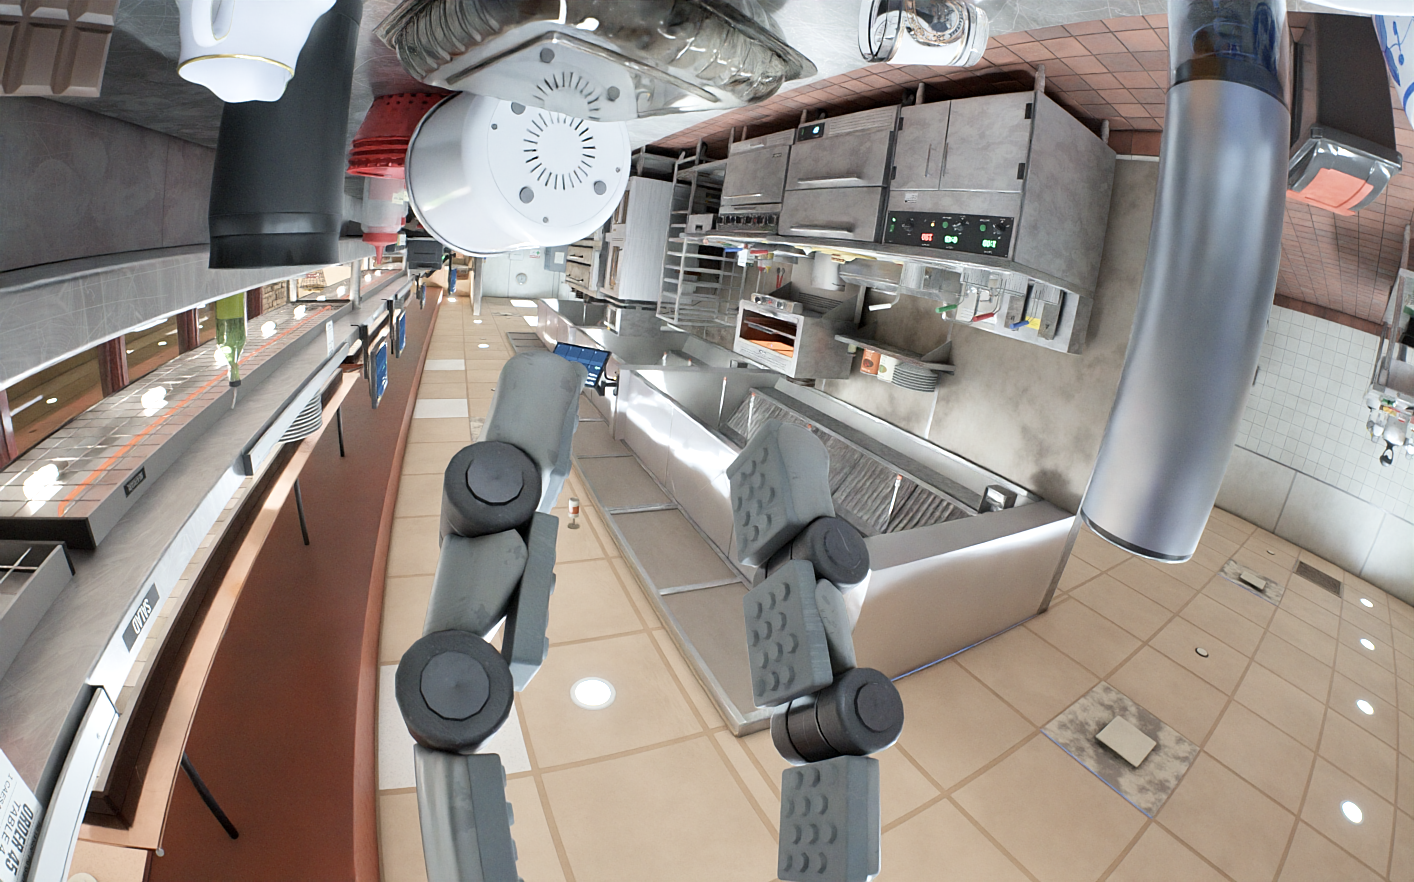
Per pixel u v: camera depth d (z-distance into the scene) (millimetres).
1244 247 123
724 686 1944
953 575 2059
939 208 2220
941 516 2875
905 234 2411
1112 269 2261
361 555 1969
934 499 2970
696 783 1537
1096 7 185
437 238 491
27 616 212
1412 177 950
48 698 179
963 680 2152
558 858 1192
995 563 2210
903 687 2090
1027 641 2455
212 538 857
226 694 1104
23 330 107
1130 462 161
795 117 3370
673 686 1957
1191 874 1083
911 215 2367
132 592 330
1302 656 2222
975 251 2071
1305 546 3989
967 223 2092
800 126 3079
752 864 1272
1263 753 1545
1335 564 3637
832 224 2839
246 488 1021
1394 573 2971
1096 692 2066
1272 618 2685
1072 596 2914
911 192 2356
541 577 61
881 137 2454
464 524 62
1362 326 3332
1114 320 2281
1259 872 990
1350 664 2061
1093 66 1576
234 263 238
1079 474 2493
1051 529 2400
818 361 3812
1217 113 117
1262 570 3440
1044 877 1200
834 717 69
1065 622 2638
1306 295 3658
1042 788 1560
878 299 3775
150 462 506
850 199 2696
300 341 1309
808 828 64
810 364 3788
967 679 2159
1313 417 3943
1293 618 2670
